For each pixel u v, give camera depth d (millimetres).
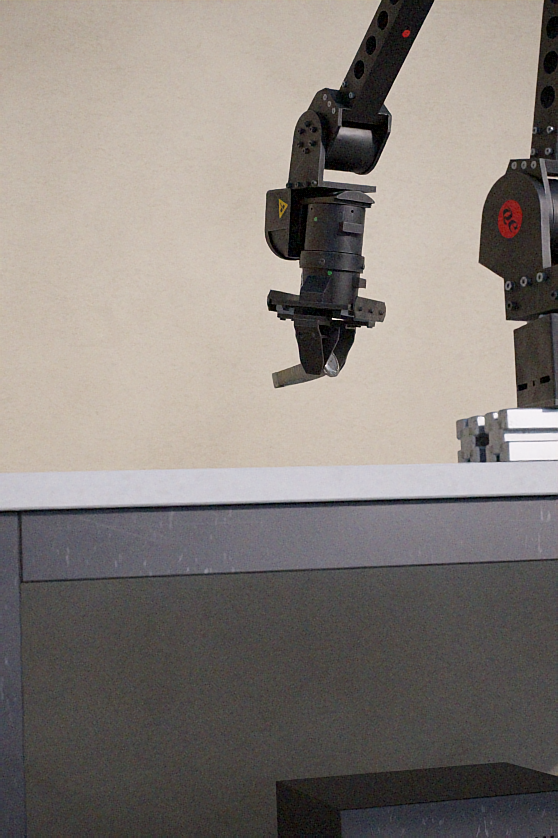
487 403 2513
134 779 2296
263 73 2453
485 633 2477
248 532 1074
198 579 2351
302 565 1083
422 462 2472
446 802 1768
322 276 1494
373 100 1476
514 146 2569
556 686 2504
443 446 2485
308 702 2383
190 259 2392
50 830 2255
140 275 2367
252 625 2369
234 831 2332
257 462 2394
